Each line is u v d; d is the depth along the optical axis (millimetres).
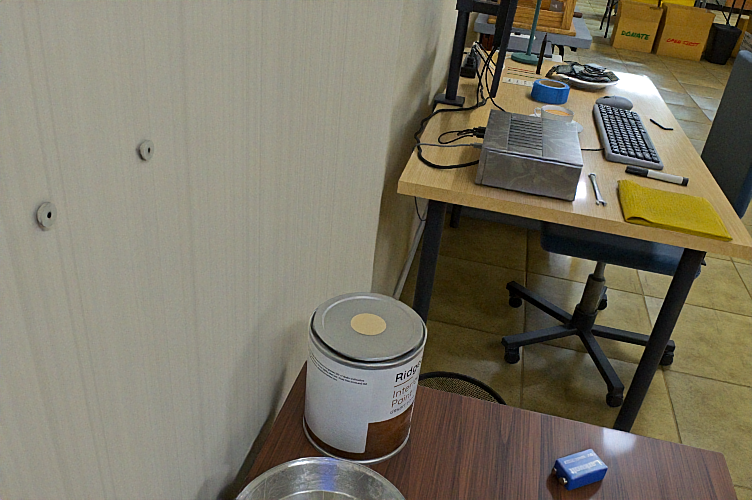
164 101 340
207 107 393
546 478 598
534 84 1904
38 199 256
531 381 1912
